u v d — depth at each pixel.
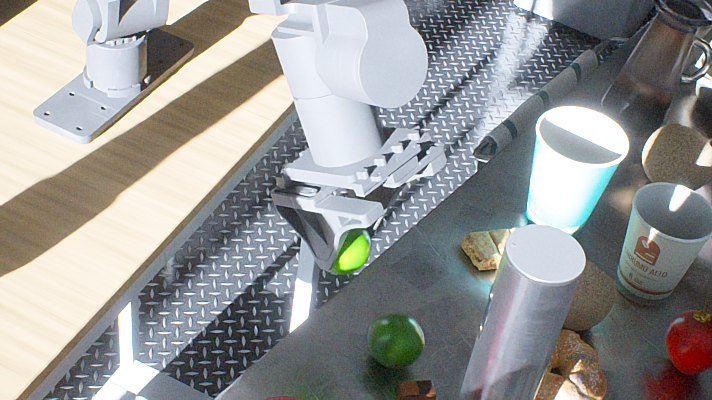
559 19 3.080
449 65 2.894
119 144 1.078
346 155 0.789
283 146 2.568
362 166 0.782
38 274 0.939
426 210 2.460
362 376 0.929
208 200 1.052
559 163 1.014
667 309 1.030
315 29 0.728
